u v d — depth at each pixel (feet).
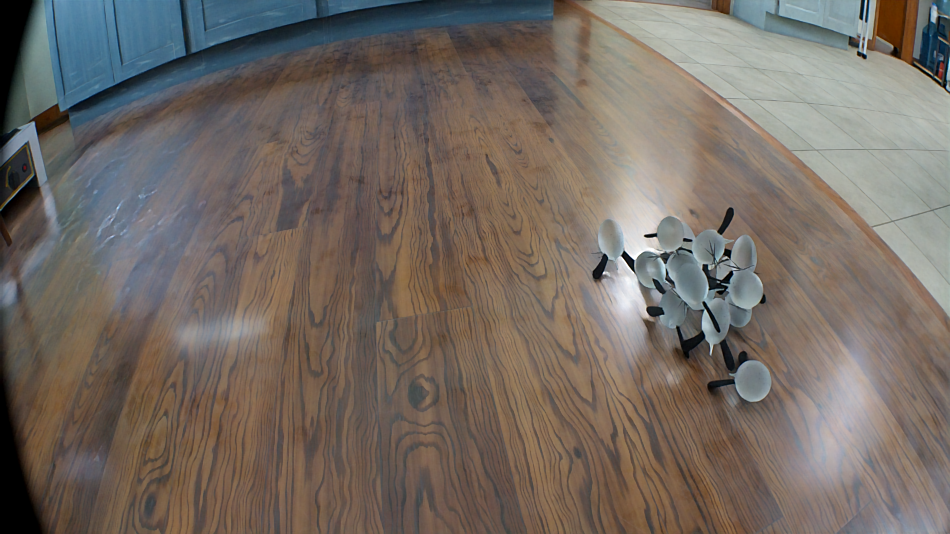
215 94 4.553
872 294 1.947
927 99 6.456
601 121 3.458
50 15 3.685
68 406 1.368
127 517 1.098
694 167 2.938
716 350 1.752
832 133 3.710
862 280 2.039
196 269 2.153
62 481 1.092
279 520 1.231
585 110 3.619
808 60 6.195
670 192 2.681
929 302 1.842
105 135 4.165
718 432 1.466
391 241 2.321
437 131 3.310
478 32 5.644
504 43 5.197
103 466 1.213
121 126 4.298
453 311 1.951
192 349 1.731
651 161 2.978
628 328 1.865
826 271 2.108
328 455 1.427
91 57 4.325
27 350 1.550
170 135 3.739
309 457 1.414
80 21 4.014
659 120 3.526
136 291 2.002
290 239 2.345
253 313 1.919
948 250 2.251
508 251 2.254
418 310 1.955
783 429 1.435
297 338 1.818
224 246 2.307
